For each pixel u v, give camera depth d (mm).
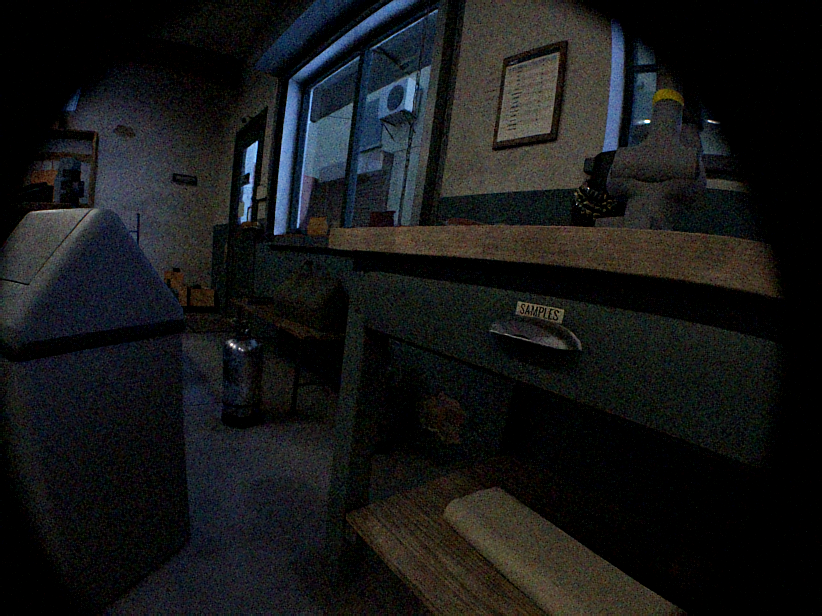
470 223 552
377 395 768
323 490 1248
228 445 1448
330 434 1670
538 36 1052
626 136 987
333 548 843
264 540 976
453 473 1023
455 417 1465
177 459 835
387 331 631
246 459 1368
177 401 808
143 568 762
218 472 1256
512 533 700
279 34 2064
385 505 843
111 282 599
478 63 1256
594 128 957
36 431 502
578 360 373
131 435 696
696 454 803
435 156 1436
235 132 3823
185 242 4491
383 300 636
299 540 998
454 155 1385
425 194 1456
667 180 400
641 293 321
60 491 552
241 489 1184
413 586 623
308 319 1810
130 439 695
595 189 648
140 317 674
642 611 509
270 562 902
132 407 690
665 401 307
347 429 765
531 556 638
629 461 937
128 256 622
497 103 1210
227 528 996
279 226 2932
